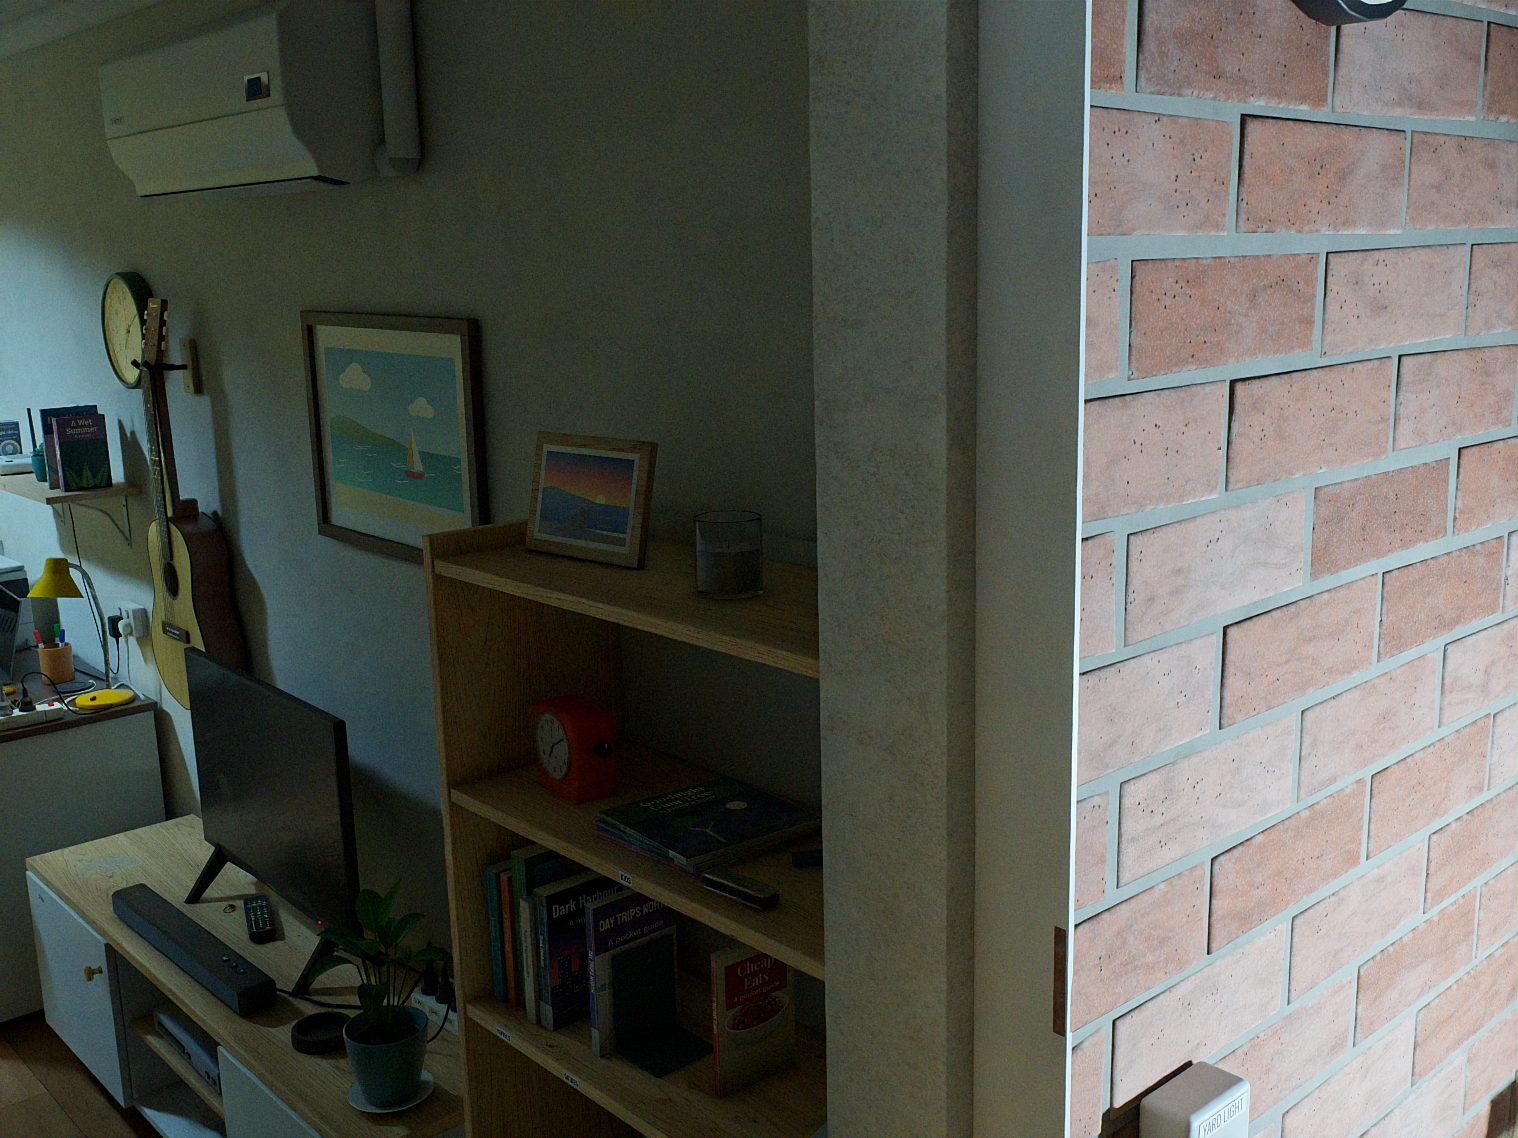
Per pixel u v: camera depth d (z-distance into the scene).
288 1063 2.513
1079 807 0.966
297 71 2.364
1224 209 0.985
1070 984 0.986
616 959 1.956
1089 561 0.935
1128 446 0.946
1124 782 1.001
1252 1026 1.167
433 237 2.480
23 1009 3.662
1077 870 0.974
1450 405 1.248
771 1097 1.869
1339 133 1.066
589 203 2.149
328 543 2.952
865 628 1.030
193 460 3.401
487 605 2.060
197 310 3.250
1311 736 1.166
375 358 2.667
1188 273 0.967
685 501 2.093
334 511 2.883
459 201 2.404
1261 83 0.991
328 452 2.862
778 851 1.814
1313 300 1.078
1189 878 1.070
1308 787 1.174
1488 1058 1.516
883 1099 1.093
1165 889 1.050
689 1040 2.001
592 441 1.946
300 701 2.758
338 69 2.408
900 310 0.960
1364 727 1.225
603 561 1.924
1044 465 0.932
